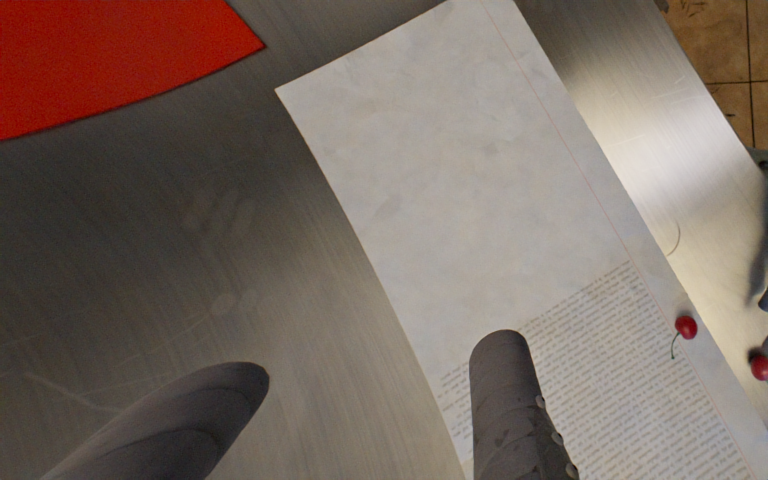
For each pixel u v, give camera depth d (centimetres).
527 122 52.6
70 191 53.3
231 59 54.3
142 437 7.7
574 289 50.2
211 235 52.3
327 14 55.0
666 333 49.3
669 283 49.9
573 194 51.4
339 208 52.2
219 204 52.7
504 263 50.8
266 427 49.9
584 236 50.8
